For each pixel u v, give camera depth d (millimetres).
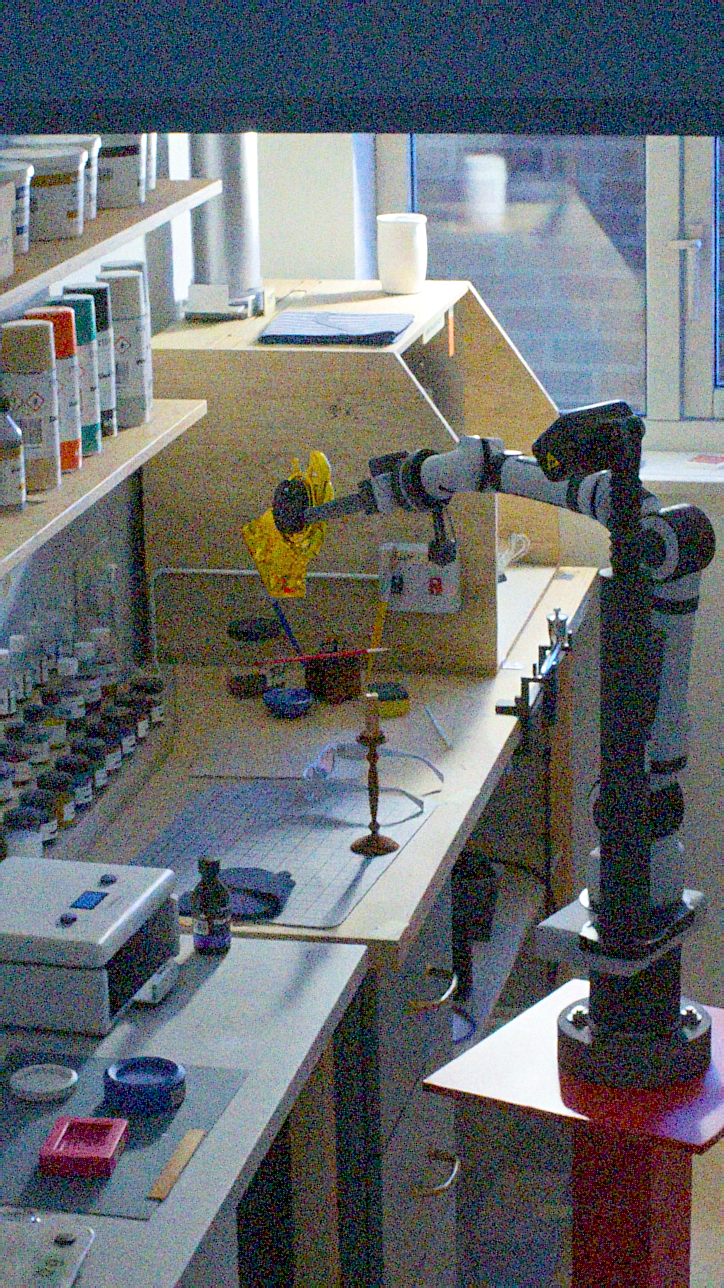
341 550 4379
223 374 4344
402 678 4380
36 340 3642
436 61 1107
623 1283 3400
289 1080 3050
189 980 3308
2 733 3718
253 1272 3568
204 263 4569
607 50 1093
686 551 3146
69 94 1138
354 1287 3546
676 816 3286
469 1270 4524
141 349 4018
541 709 4981
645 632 3120
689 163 4978
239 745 4084
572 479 3242
